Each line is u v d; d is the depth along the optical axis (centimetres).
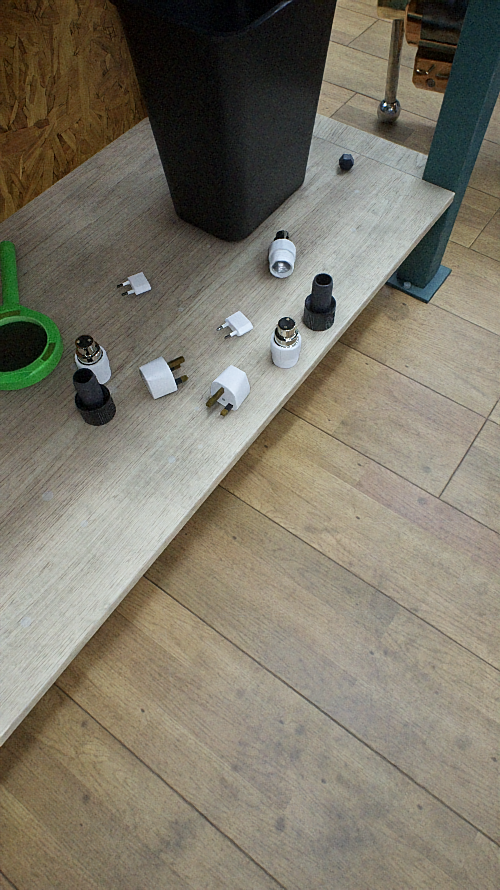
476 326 105.3
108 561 61.1
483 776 69.7
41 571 60.7
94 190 92.1
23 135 87.9
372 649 77.2
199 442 68.4
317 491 89.1
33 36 81.3
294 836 66.9
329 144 97.4
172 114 71.1
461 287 110.3
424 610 79.7
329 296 72.6
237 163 72.8
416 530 85.6
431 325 105.6
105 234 86.9
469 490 88.8
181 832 67.3
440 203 89.4
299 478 90.2
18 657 56.4
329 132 99.1
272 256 79.9
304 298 79.7
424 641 77.7
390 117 134.0
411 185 91.7
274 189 84.2
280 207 89.4
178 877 65.1
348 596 80.8
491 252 114.9
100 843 66.8
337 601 80.5
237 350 75.3
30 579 60.3
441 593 80.9
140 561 61.1
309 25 68.3
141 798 69.0
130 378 73.2
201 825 67.6
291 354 71.0
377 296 109.4
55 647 56.8
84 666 76.7
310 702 74.2
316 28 69.9
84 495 65.1
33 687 55.0
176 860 65.9
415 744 71.5
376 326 105.7
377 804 68.4
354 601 80.5
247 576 82.5
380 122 137.7
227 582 82.1
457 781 69.5
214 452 67.6
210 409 70.7
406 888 64.4
